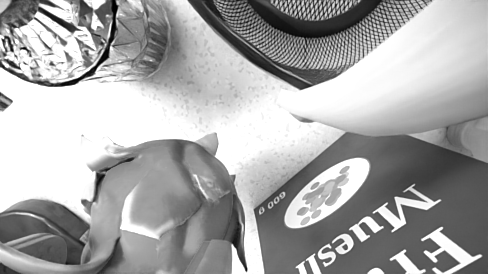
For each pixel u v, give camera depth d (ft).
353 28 0.752
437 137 0.889
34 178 0.946
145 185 0.320
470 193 0.421
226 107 0.844
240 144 0.896
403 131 0.216
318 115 0.250
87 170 0.934
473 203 0.407
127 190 0.341
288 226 0.746
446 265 0.375
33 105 0.838
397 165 0.588
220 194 0.359
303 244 0.641
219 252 0.264
